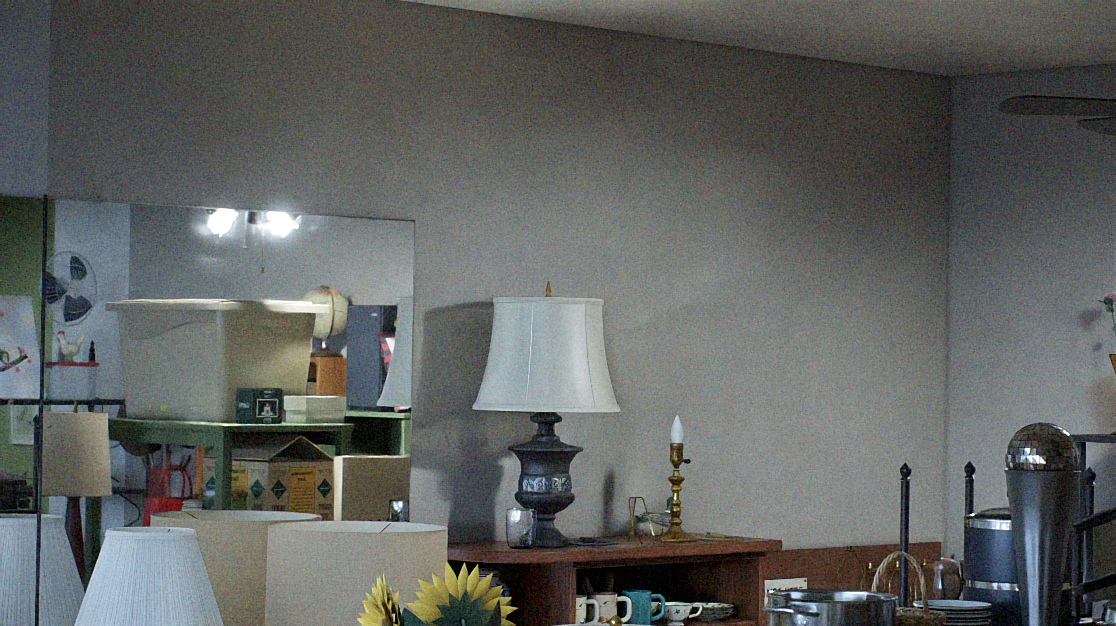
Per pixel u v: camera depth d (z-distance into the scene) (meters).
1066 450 4.174
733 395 7.636
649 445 7.399
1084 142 7.956
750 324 7.685
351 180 6.663
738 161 7.649
